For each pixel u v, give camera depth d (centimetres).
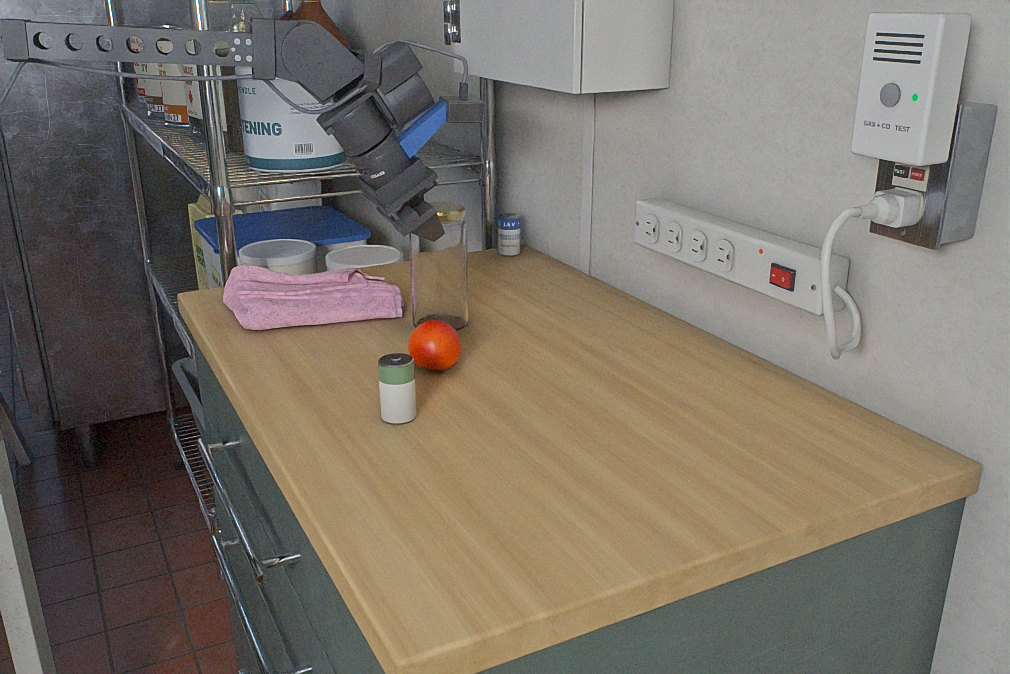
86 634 195.0
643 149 113.9
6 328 371.2
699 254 101.6
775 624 73.4
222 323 111.7
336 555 66.0
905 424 85.1
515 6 109.7
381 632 58.2
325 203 243.2
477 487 74.8
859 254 86.5
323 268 177.4
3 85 219.5
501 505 72.2
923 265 80.4
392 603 60.8
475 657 58.0
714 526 69.3
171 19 231.7
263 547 100.9
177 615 200.8
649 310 115.6
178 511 240.8
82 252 239.6
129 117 213.3
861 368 88.6
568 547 66.8
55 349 244.2
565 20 100.5
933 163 69.9
